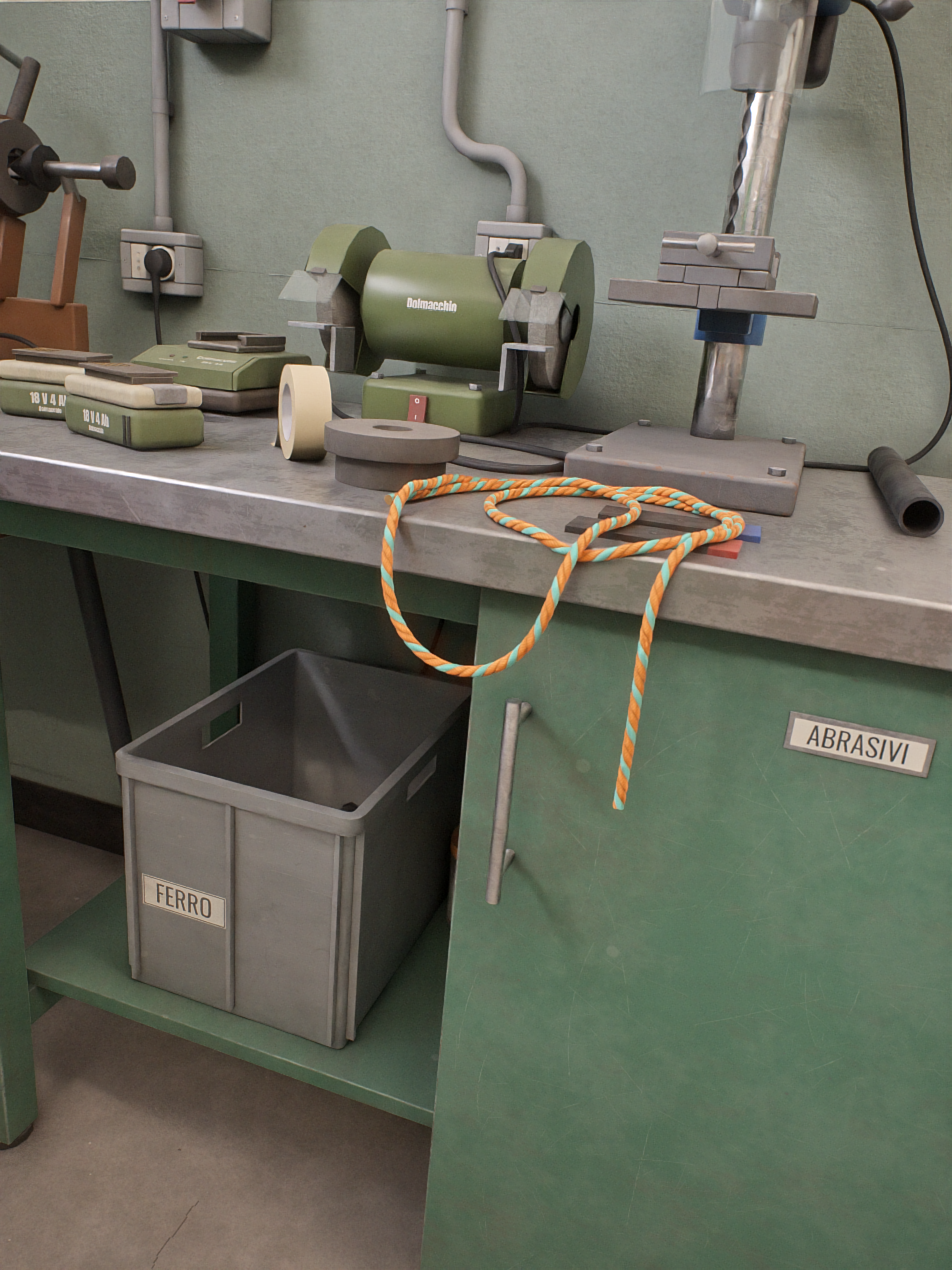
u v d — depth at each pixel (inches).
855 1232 30.15
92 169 48.31
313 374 32.96
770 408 46.29
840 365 44.74
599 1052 31.47
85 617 57.00
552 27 44.79
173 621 62.02
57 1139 46.47
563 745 28.74
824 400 45.40
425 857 48.40
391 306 42.74
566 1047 31.86
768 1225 31.18
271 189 51.58
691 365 46.94
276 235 52.23
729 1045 29.76
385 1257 42.19
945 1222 28.99
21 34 53.90
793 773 26.61
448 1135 34.74
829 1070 28.85
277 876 40.44
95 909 50.03
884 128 41.57
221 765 49.26
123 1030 53.47
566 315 42.34
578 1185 33.37
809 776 26.48
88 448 33.05
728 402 40.17
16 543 64.57
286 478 30.94
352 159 49.67
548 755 29.00
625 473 32.98
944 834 25.70
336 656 54.40
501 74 46.11
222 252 53.57
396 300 42.62
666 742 27.61
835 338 44.49
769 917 28.08
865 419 45.04
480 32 45.89
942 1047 27.43
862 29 40.83
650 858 28.84
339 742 55.51
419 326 42.70
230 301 54.22
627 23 43.71
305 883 40.04
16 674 68.00
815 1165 29.95
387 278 42.75
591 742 28.40
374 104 48.50
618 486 33.19
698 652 26.54
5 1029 43.58
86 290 57.15
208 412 44.30
